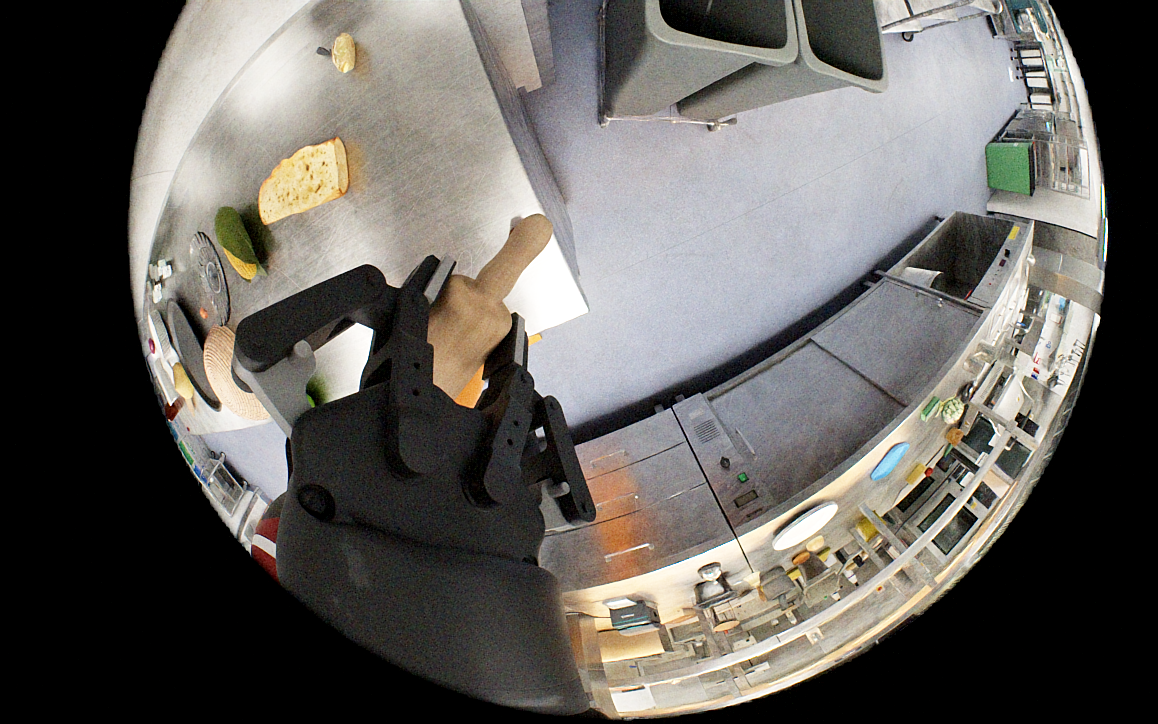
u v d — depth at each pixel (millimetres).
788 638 358
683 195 1357
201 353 283
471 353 127
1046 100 1676
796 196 1460
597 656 475
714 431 1134
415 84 332
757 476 871
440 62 333
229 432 1046
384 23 304
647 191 1327
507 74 801
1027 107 1856
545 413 120
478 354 130
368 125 328
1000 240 1189
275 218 288
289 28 224
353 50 294
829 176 1479
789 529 679
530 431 124
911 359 943
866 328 1257
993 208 1891
